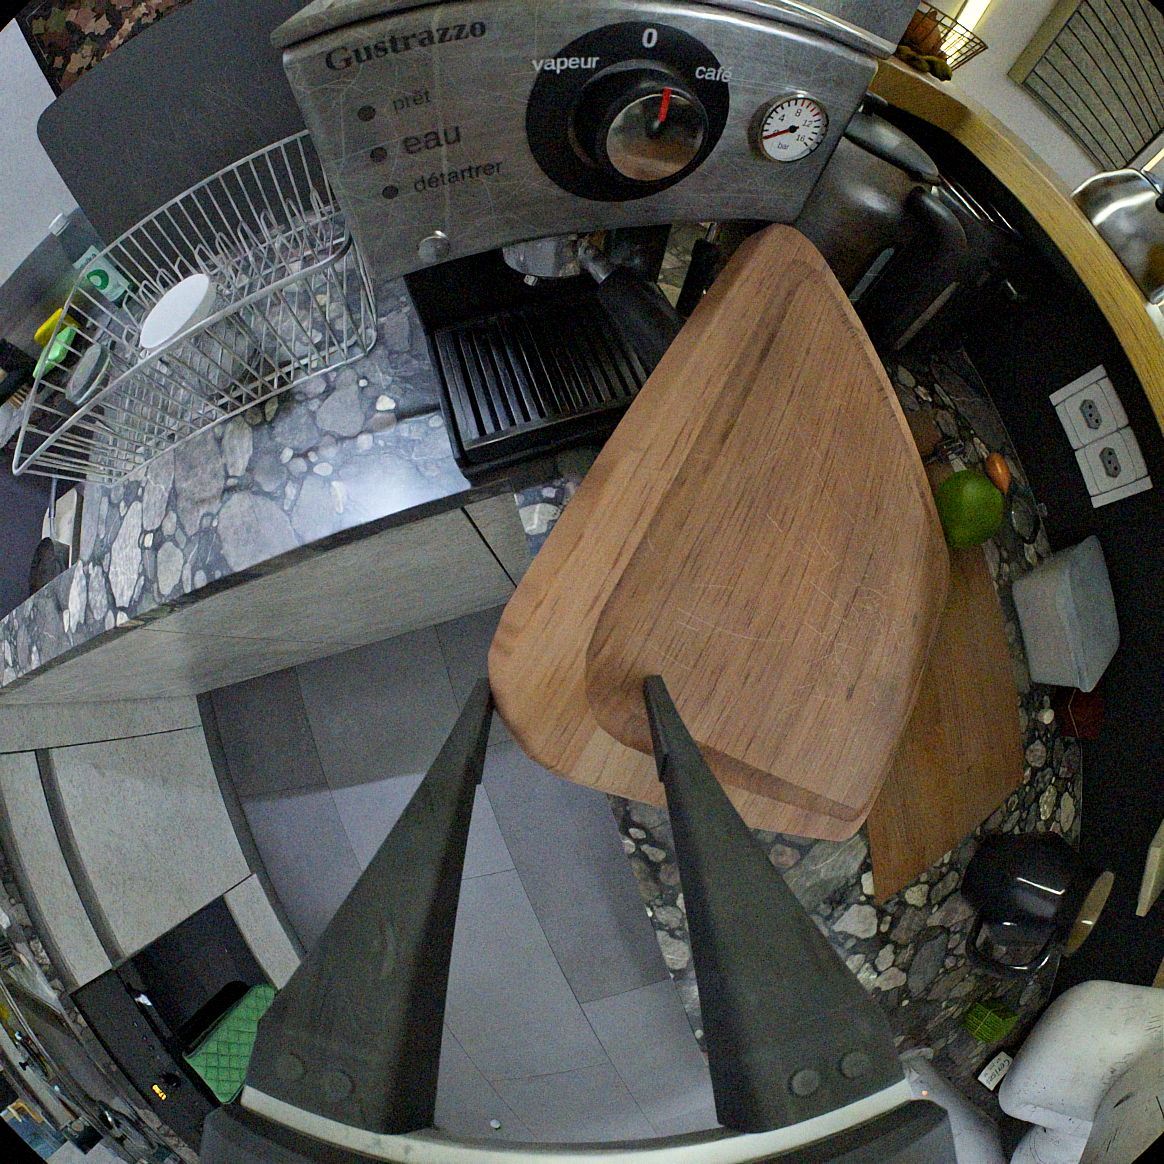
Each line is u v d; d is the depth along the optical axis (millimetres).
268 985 614
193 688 831
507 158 97
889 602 218
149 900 471
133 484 289
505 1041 911
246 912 750
